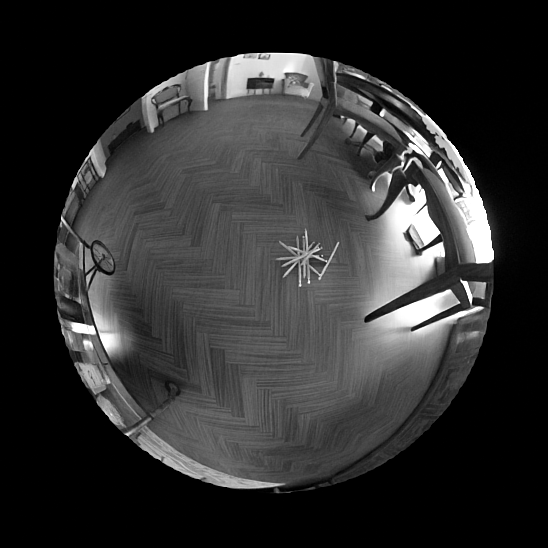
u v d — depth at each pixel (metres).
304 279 0.555
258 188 0.641
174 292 0.490
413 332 0.549
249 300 0.516
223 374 0.438
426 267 0.678
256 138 0.779
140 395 0.318
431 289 0.239
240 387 0.431
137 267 0.488
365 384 0.465
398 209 0.764
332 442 0.351
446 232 0.182
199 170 0.650
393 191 0.429
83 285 0.180
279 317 0.513
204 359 0.444
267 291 0.530
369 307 0.556
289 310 0.522
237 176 0.652
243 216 0.594
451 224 0.166
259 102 1.217
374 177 0.672
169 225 0.552
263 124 0.874
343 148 0.883
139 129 1.065
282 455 0.314
